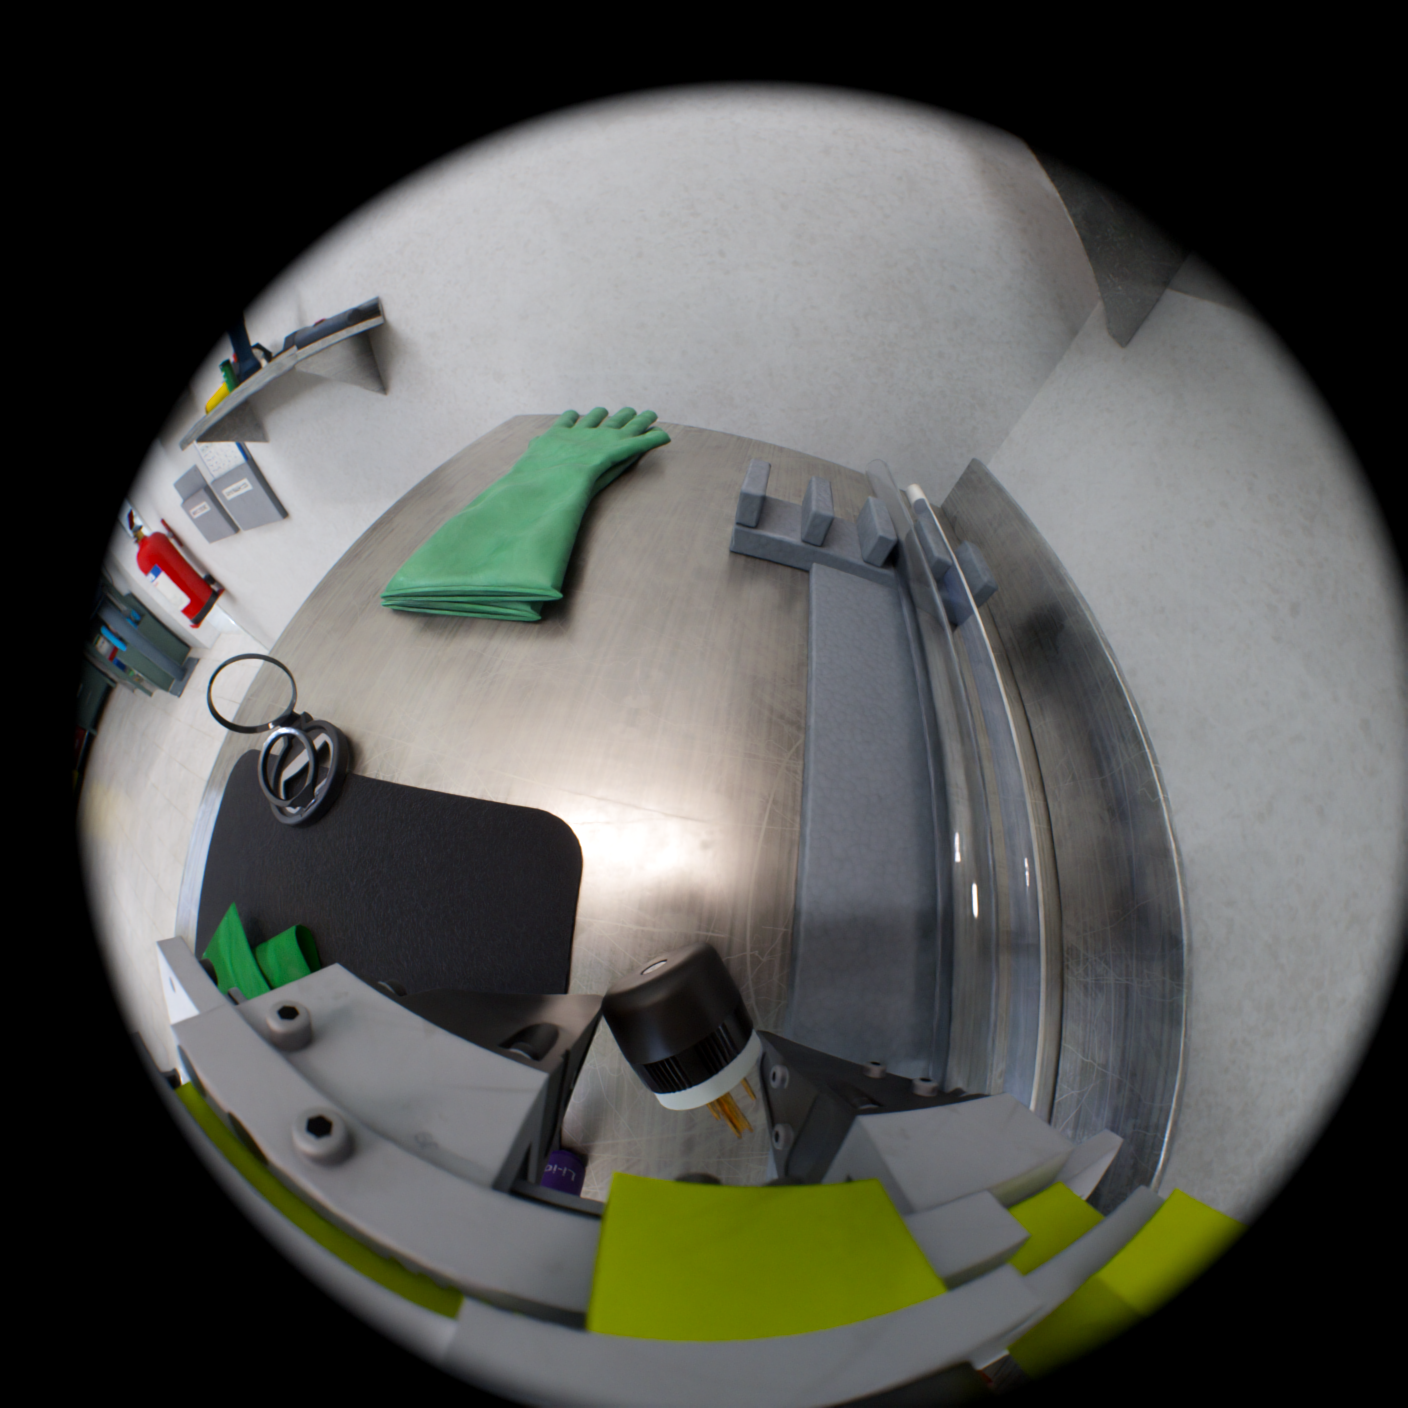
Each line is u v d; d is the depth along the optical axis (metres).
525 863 0.114
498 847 0.113
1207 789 0.105
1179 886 0.096
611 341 0.214
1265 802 0.069
